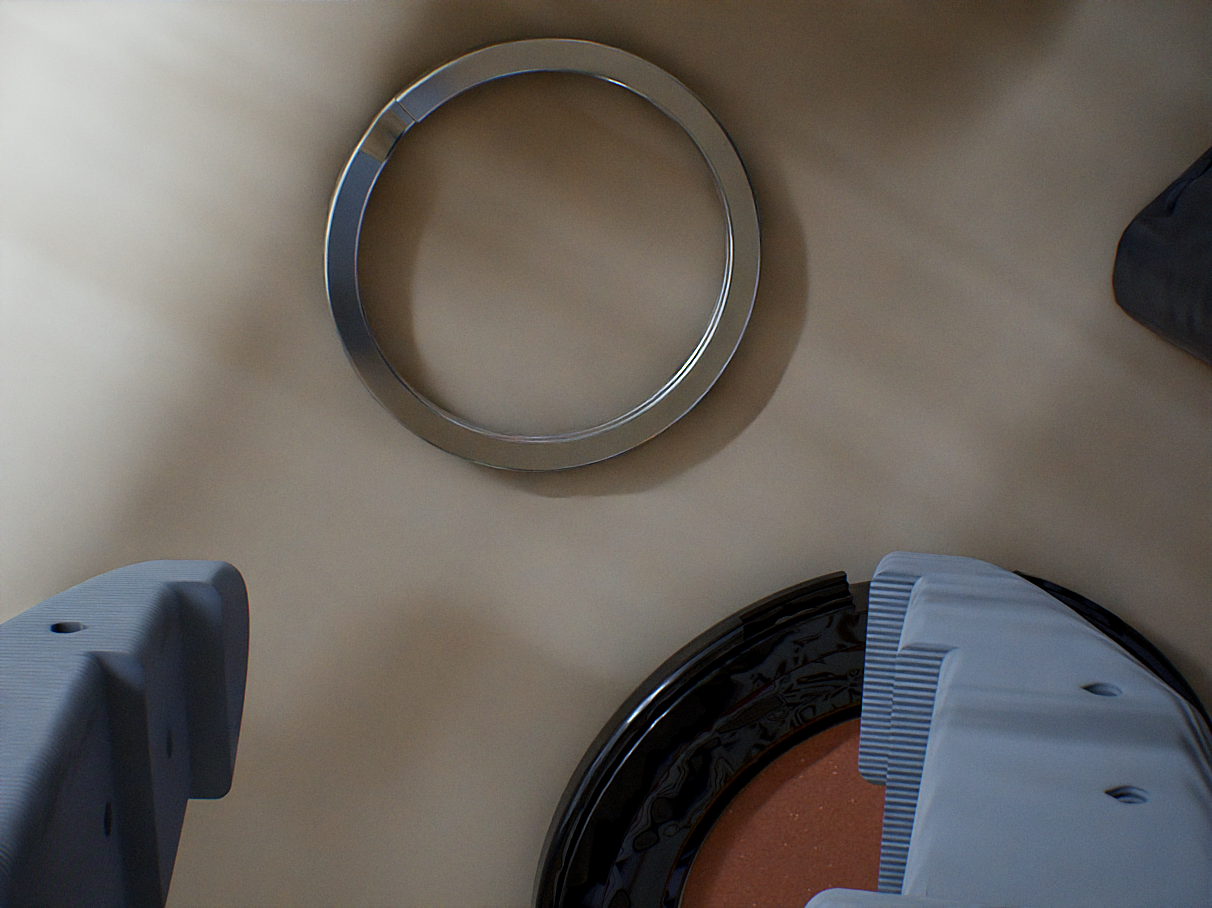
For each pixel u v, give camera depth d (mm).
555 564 183
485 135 173
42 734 95
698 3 173
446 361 177
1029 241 183
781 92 176
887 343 183
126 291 171
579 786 183
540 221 175
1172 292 173
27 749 93
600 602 184
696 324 180
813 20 175
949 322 183
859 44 176
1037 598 111
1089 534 190
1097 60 180
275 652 181
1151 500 191
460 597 182
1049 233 183
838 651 183
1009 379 186
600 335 179
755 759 184
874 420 184
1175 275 173
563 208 175
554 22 172
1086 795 91
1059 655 104
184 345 173
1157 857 86
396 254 174
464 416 178
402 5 169
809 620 182
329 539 179
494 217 175
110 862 104
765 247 179
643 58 171
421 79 169
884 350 183
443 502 180
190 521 177
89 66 166
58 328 171
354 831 186
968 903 62
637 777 182
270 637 180
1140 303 179
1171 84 181
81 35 166
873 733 118
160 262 171
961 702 99
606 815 183
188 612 113
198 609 113
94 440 174
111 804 105
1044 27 178
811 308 181
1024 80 179
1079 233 183
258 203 171
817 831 189
